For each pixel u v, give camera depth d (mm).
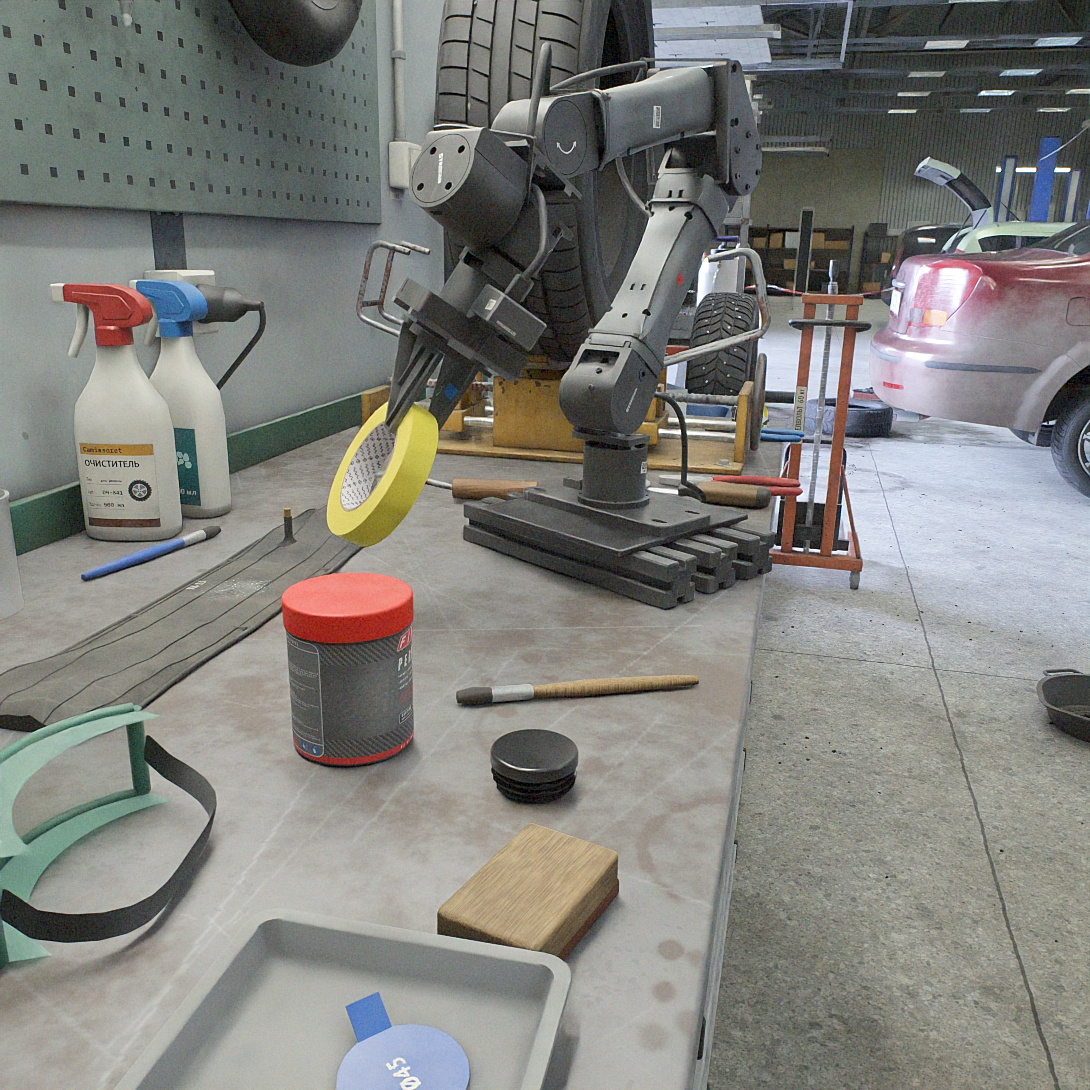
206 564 925
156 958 419
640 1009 397
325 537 989
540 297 1218
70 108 957
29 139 911
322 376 1546
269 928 411
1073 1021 1580
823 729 2525
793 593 3519
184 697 657
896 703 2679
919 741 2474
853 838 2060
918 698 2712
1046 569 3846
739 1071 1471
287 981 402
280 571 890
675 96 859
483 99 1094
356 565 931
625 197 1527
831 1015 1582
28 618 786
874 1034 1545
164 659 692
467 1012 388
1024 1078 1469
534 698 666
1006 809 2179
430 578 899
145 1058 340
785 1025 1560
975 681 2827
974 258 4822
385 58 1657
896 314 5465
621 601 851
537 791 537
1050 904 1863
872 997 1622
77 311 941
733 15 9239
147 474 967
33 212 943
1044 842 2060
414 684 684
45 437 986
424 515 1106
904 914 1827
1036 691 2771
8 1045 373
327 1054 367
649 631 786
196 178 1161
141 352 1117
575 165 783
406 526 1062
